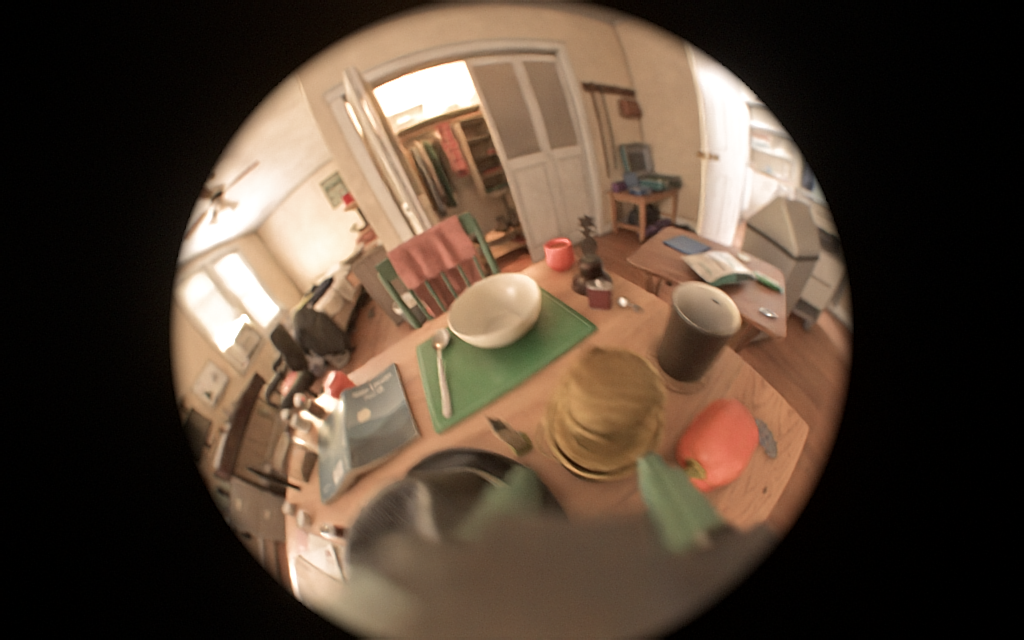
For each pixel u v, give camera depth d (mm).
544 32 483
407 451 251
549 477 185
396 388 333
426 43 402
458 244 658
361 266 1534
